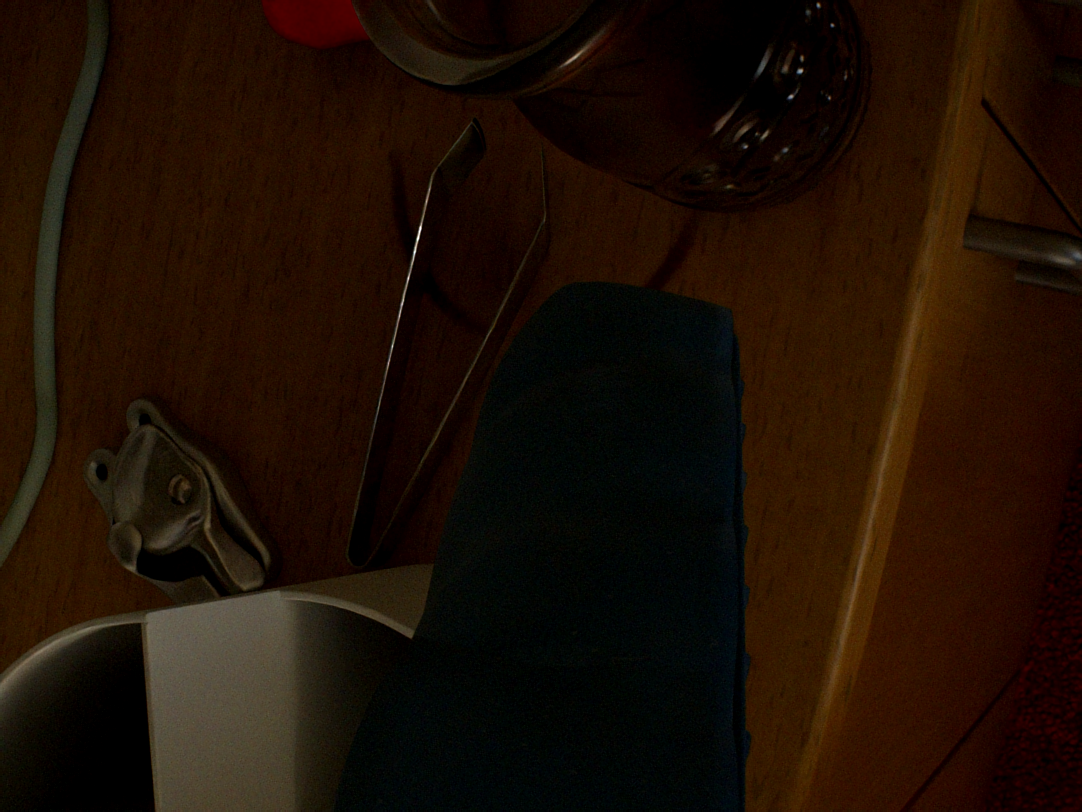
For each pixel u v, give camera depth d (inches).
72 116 17.79
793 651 13.86
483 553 4.40
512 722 3.42
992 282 20.15
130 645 13.77
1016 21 18.03
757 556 14.02
